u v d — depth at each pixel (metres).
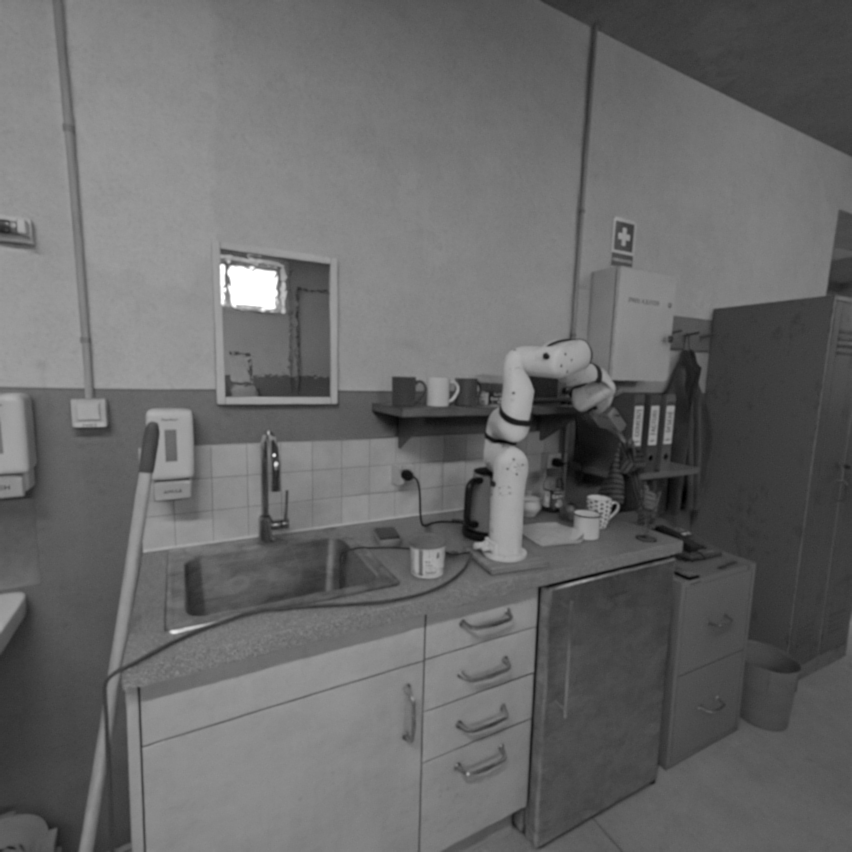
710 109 2.231
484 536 1.469
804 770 1.769
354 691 1.086
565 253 1.933
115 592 1.326
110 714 0.932
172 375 1.323
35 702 1.273
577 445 2.077
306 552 1.444
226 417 1.402
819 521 2.193
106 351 1.246
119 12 1.177
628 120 2.001
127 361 1.270
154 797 0.910
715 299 2.436
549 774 1.382
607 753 1.500
